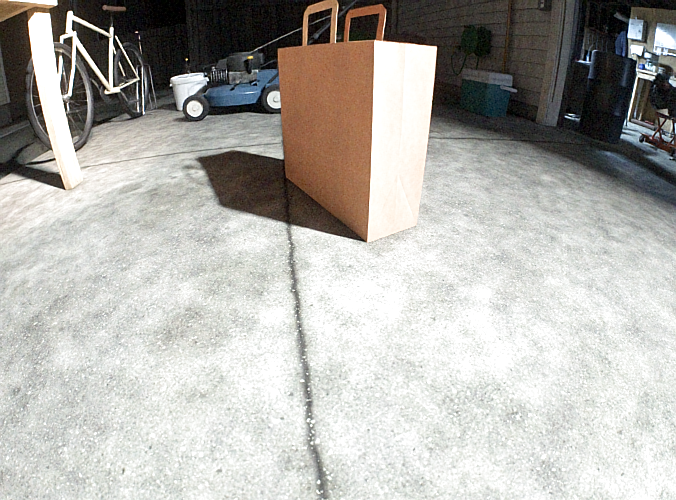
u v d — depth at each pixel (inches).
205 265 22.52
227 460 10.68
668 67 118.25
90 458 9.35
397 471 10.52
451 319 18.06
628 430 10.03
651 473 7.69
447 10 120.64
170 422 11.85
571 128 83.06
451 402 13.25
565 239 25.83
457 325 17.61
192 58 198.79
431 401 13.38
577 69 80.33
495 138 59.63
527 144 57.39
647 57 121.54
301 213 29.78
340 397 13.73
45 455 8.65
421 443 11.56
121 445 10.33
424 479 10.13
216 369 14.78
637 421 10.27
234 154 46.87
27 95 38.81
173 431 11.48
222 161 44.00
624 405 11.29
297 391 13.97
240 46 206.49
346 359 15.71
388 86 19.97
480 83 82.38
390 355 15.91
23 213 30.39
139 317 17.47
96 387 12.68
